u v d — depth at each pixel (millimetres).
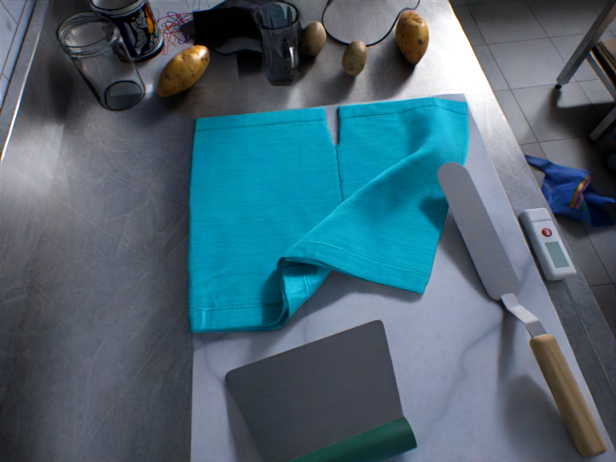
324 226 459
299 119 563
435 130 517
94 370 433
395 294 442
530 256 461
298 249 443
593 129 1738
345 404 381
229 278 450
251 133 552
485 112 600
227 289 444
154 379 428
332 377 396
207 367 409
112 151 579
